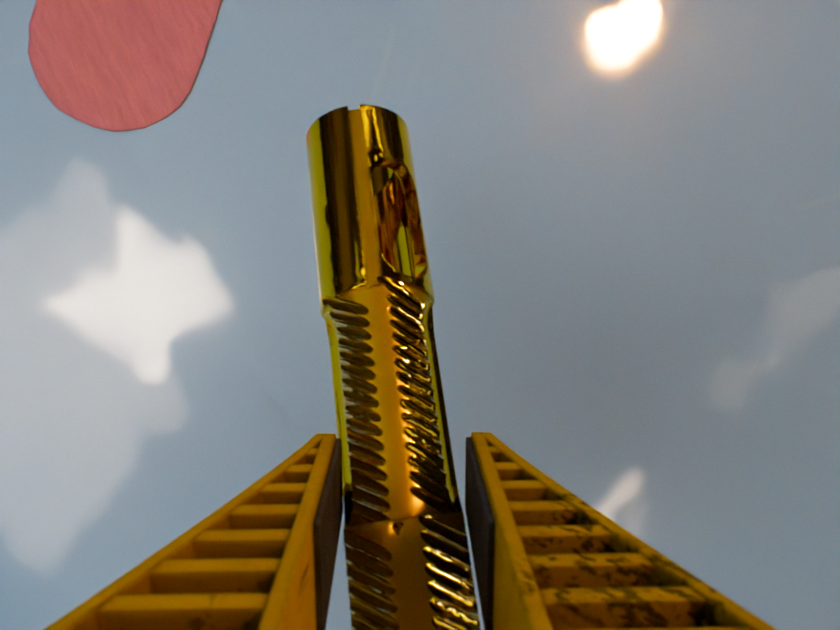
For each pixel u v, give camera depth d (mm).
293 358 399
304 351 399
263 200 392
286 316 397
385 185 172
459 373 413
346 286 141
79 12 371
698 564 441
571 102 413
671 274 428
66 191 377
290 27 389
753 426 442
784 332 441
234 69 386
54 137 374
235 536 94
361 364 135
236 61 385
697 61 423
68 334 381
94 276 381
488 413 417
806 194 438
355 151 152
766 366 441
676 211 426
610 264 422
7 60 369
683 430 435
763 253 436
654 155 423
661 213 425
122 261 383
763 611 450
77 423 384
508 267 414
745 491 443
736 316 436
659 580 86
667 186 425
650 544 436
